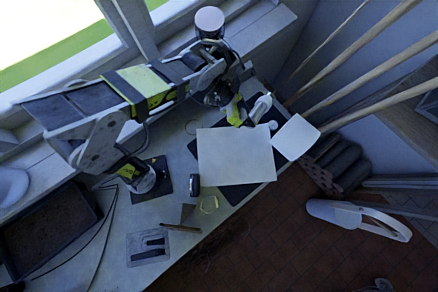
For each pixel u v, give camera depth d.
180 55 0.355
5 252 0.546
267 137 0.669
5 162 0.551
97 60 0.541
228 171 0.643
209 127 0.685
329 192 1.317
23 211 0.564
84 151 0.235
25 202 0.525
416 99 0.635
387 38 0.776
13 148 0.534
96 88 0.245
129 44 0.553
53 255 0.538
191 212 0.614
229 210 0.615
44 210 0.581
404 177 1.050
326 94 1.195
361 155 1.280
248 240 1.365
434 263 1.340
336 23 0.891
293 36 1.036
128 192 0.629
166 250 0.583
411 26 0.705
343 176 1.187
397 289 1.301
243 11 0.684
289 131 0.547
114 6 0.451
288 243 1.361
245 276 1.310
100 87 0.248
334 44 0.957
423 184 1.059
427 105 0.590
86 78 0.554
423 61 0.737
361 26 0.820
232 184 0.633
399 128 0.611
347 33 0.879
